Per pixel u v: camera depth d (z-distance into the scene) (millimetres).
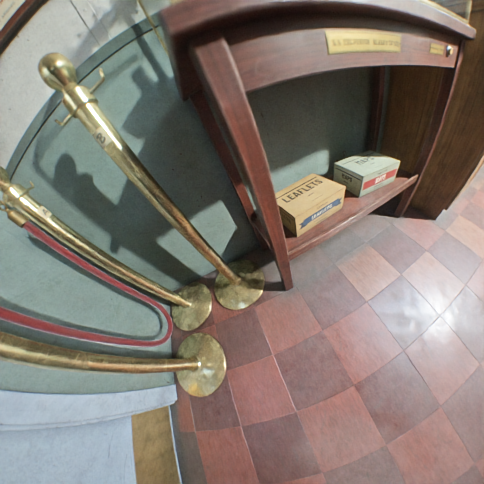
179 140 378
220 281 776
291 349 472
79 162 296
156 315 689
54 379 173
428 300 330
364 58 110
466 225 348
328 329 462
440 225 432
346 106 407
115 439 202
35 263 255
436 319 283
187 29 64
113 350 381
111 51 153
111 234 501
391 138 494
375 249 554
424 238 453
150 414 352
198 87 246
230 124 156
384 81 299
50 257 309
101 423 208
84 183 341
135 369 287
